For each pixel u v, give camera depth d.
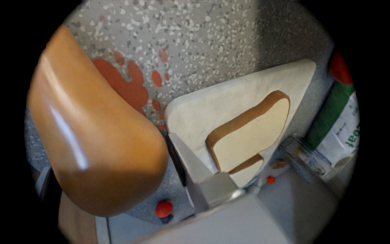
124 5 0.068
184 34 0.092
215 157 0.171
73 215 0.608
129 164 0.065
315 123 0.320
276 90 0.156
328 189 0.510
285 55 0.143
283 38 0.127
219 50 0.110
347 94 0.214
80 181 0.057
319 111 0.309
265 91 0.150
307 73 0.164
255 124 0.160
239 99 0.141
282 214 0.496
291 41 0.133
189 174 0.065
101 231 0.538
